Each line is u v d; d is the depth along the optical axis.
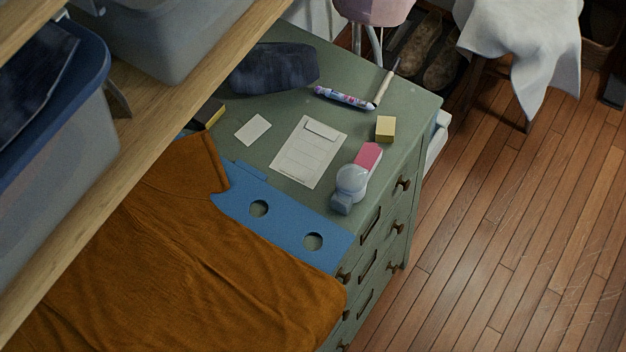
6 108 0.805
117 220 1.450
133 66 1.103
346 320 1.815
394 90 1.612
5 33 0.685
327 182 1.493
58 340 1.318
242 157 1.535
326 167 1.512
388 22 1.729
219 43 1.119
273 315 1.326
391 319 2.166
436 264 2.256
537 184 2.391
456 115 2.557
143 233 1.428
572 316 2.137
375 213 1.567
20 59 0.830
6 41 0.680
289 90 1.625
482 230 2.310
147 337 1.314
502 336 2.118
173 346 1.307
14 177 0.789
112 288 1.372
